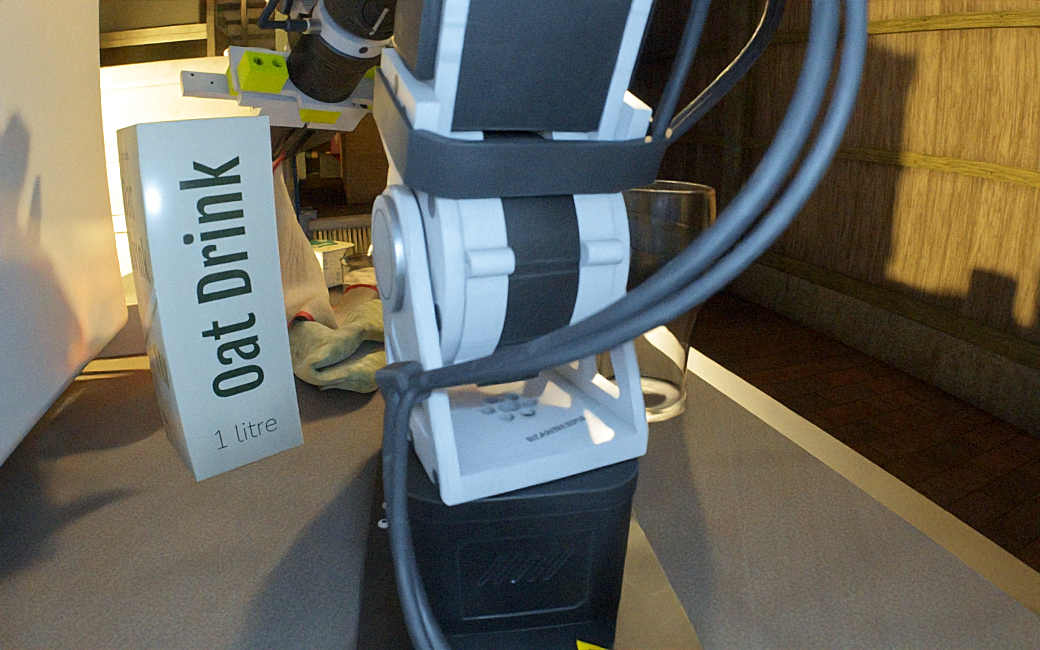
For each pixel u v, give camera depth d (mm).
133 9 1564
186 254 274
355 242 864
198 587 225
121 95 631
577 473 197
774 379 1771
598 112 184
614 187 183
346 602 227
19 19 241
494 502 183
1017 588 226
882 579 232
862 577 235
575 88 175
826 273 2129
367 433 368
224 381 304
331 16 349
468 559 191
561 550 196
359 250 884
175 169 260
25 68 256
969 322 1543
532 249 176
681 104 2996
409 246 179
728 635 210
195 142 264
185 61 639
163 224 262
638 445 205
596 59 170
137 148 245
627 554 247
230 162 281
